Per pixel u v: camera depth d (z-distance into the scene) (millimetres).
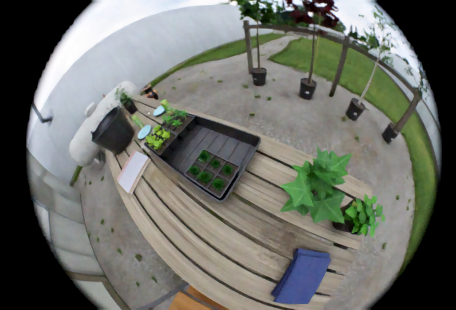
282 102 1834
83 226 919
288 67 2653
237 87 2253
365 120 1416
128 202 455
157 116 789
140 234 1017
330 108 1650
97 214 1157
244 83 2314
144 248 921
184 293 394
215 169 432
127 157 622
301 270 226
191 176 429
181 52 3783
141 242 961
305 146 1352
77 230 676
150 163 563
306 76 2312
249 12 967
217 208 410
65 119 1228
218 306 432
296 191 248
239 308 188
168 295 310
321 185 225
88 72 1510
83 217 1093
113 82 2350
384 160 975
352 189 347
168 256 320
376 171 953
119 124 568
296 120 1589
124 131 623
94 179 1603
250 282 252
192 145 577
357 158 1125
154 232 374
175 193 459
